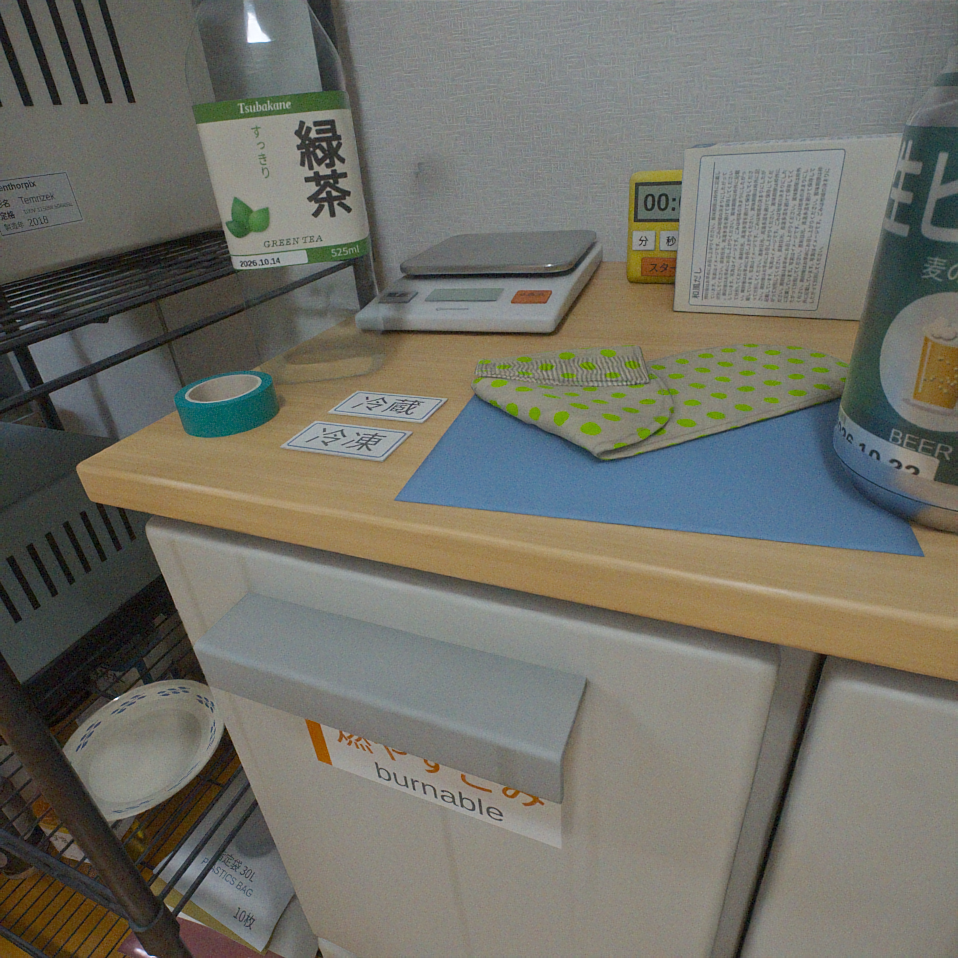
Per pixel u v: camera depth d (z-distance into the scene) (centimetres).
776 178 32.7
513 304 37.6
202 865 76.2
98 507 62.1
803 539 18.0
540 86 50.2
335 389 32.1
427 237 60.5
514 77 50.7
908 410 16.6
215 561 27.3
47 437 67.8
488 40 50.1
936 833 18.8
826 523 18.6
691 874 24.7
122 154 44.6
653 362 30.8
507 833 28.6
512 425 26.4
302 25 55.3
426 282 42.8
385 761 29.8
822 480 20.6
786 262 34.3
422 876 34.4
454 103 53.5
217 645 24.6
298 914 75.0
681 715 20.7
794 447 22.7
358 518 21.5
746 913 27.8
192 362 82.1
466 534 19.9
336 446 26.0
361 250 30.4
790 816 21.4
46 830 80.3
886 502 18.4
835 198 31.9
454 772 27.8
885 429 17.4
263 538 26.3
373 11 52.4
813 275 34.0
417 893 35.7
